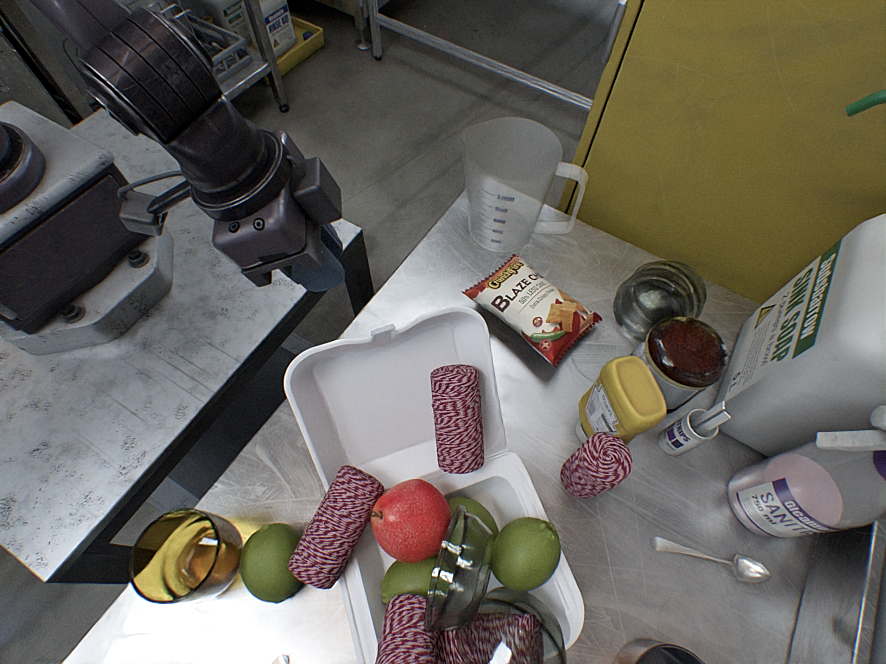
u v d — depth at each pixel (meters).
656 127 0.632
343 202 1.881
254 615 0.465
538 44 2.463
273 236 0.301
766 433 0.518
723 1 0.493
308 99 2.187
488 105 2.206
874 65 0.467
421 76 2.299
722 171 0.628
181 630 0.457
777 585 0.492
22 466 0.522
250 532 0.501
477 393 0.454
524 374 0.601
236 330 0.613
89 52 0.227
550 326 0.577
